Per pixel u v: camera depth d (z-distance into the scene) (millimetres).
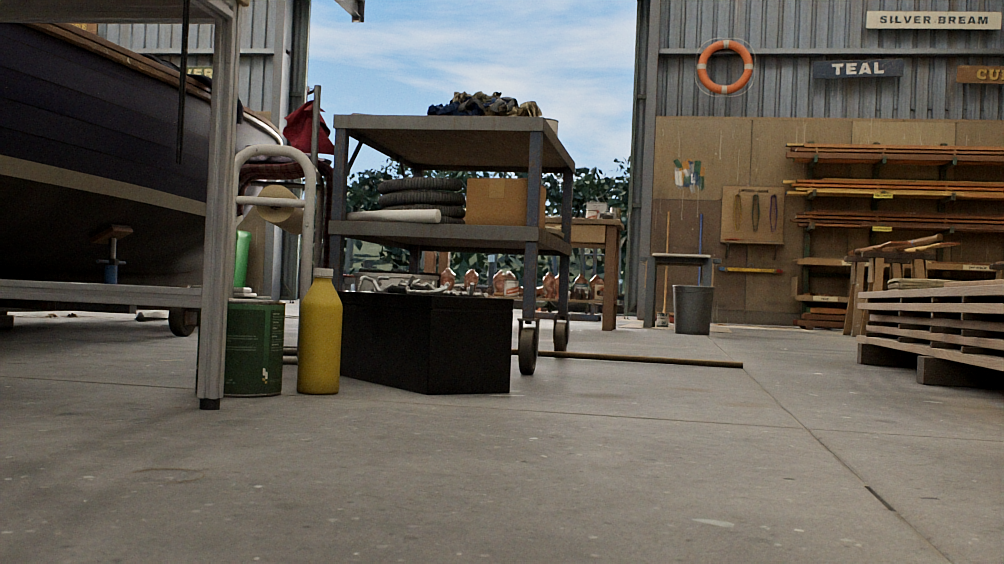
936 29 11229
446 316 2185
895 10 11312
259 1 12676
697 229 11427
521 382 2583
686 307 7176
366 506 1028
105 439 1380
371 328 2407
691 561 867
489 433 1609
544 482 1205
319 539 886
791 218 11245
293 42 12802
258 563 801
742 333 8048
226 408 1780
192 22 1788
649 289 8360
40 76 2553
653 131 11536
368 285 2997
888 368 3971
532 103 3011
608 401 2198
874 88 11334
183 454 1288
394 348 2300
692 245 11433
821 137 11206
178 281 5313
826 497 1189
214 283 1747
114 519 926
